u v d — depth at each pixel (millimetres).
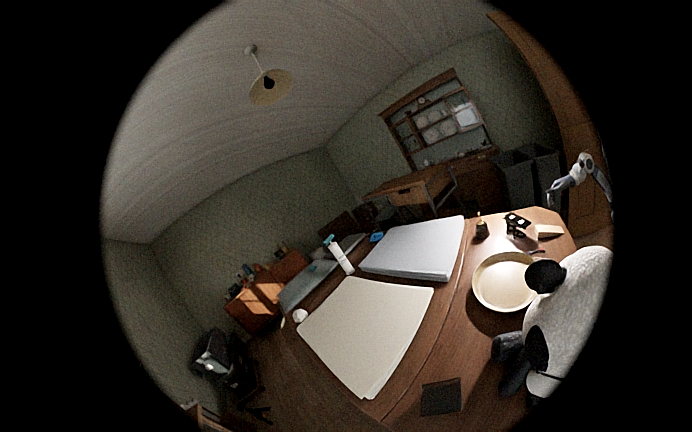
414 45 859
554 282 62
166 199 841
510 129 1062
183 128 501
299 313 644
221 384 483
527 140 944
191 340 786
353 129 2679
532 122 746
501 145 1280
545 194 488
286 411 524
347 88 1503
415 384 214
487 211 1555
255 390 680
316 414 507
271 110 1187
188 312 1142
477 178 1466
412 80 1521
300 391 751
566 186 155
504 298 260
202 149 897
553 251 205
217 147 1071
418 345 318
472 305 324
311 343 468
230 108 767
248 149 1580
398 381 242
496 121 1150
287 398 673
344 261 866
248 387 676
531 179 539
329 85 1286
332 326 519
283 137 1920
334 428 372
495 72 706
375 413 170
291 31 385
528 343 64
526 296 206
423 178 1061
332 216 3295
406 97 1583
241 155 1579
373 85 1652
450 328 309
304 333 538
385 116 1958
